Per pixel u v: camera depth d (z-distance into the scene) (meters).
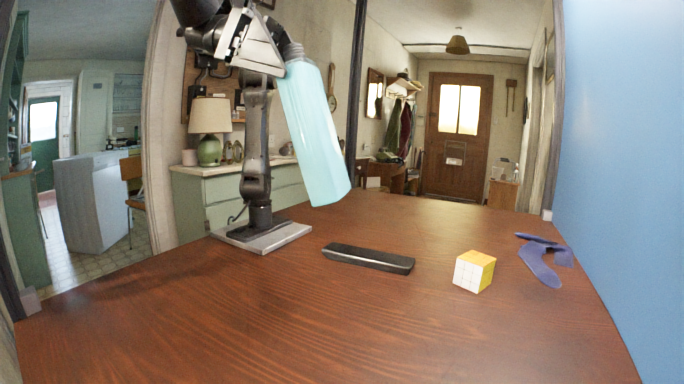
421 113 4.753
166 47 0.990
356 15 1.136
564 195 0.859
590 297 0.456
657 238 0.290
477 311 0.434
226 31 0.275
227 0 0.311
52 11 0.862
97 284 0.333
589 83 0.636
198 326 0.325
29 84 1.531
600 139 0.565
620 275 0.388
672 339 0.194
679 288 0.212
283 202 1.601
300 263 0.565
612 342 0.317
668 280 0.241
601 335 0.339
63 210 1.439
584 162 0.681
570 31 0.778
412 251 0.670
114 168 1.863
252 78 0.559
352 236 0.739
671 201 0.263
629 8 0.332
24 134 1.854
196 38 0.303
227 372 0.261
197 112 1.055
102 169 1.664
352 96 1.231
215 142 1.163
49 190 3.135
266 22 0.307
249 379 0.259
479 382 0.283
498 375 0.292
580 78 0.716
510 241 0.765
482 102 4.331
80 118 2.374
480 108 4.364
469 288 0.500
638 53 0.339
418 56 4.438
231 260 0.537
